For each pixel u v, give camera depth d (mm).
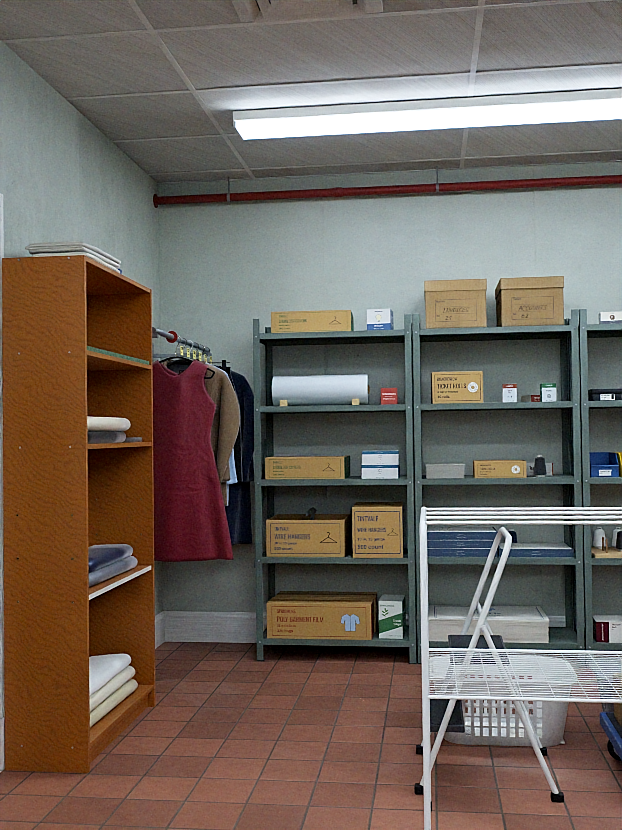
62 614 3372
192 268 5511
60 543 3378
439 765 3377
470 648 3099
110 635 4185
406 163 5202
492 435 5267
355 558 4916
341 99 4191
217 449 4752
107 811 3003
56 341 3396
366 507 4913
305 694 4320
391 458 4959
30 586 3389
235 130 4361
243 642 5410
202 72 3858
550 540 5214
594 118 4260
